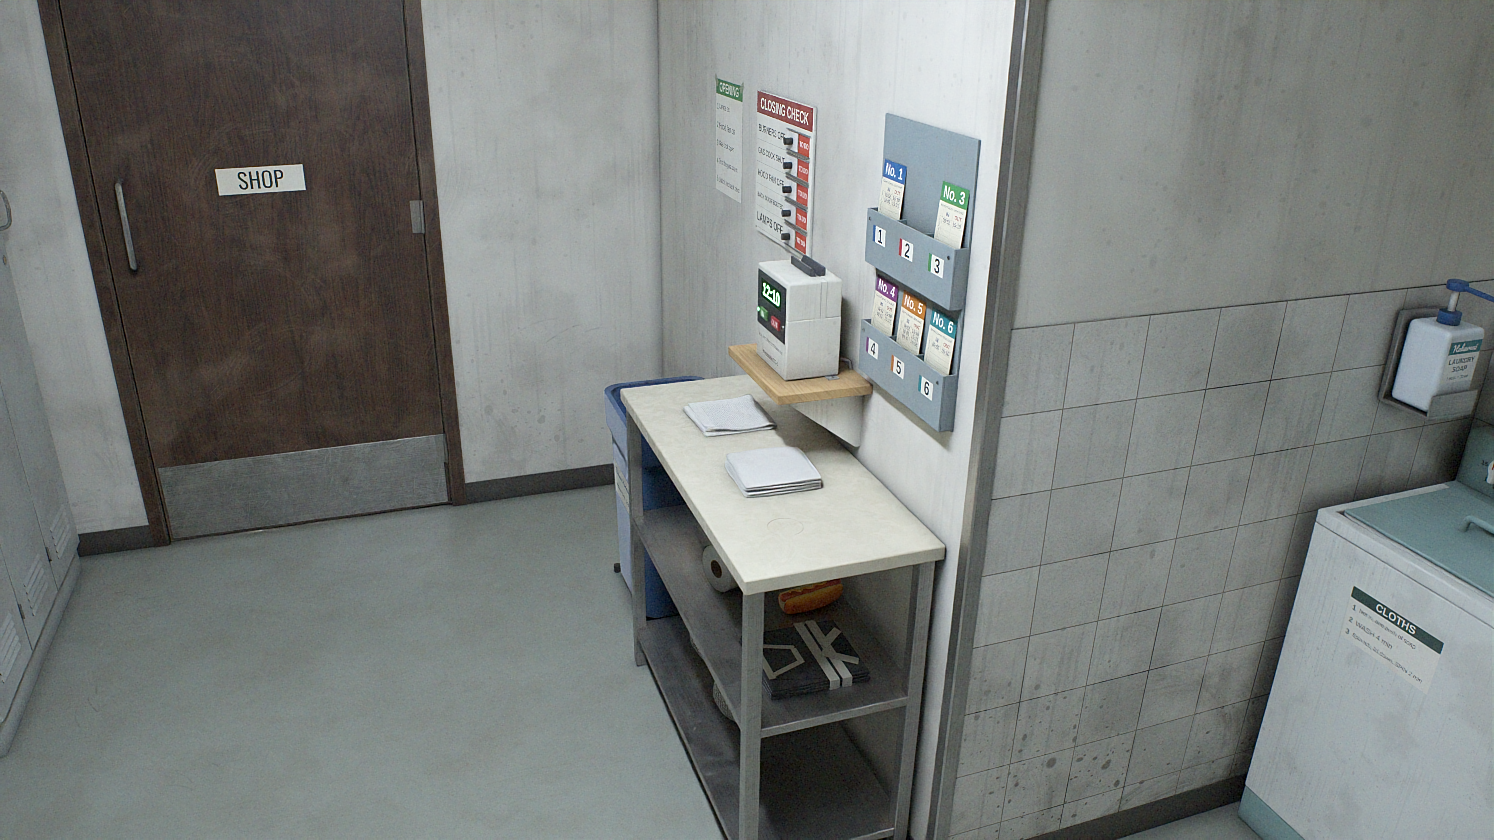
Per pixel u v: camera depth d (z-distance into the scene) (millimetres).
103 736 2507
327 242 3173
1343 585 1980
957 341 1754
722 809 2178
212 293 3117
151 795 2332
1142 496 1895
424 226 3242
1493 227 1951
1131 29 1535
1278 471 1993
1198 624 2082
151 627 2932
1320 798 2084
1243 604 2107
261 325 3199
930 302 1825
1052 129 1555
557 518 3559
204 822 2264
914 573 1916
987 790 2059
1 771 2380
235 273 3118
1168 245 1706
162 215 2992
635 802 2357
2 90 2741
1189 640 2092
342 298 3249
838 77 2074
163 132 2913
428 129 3140
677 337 3456
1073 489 1833
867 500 2031
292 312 3215
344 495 3487
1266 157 1706
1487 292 2008
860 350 2060
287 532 3441
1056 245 1634
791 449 2181
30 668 2664
